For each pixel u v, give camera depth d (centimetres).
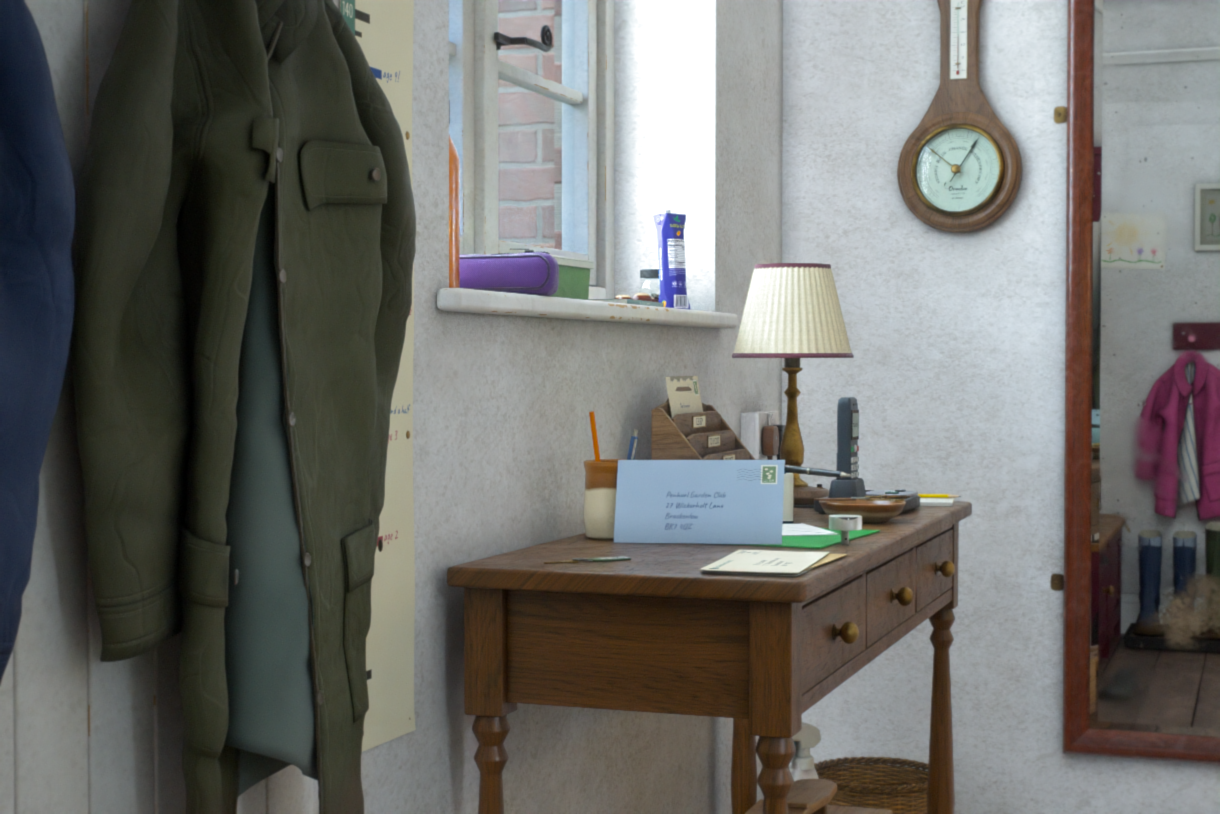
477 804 222.6
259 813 171.4
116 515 140.0
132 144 136.9
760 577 198.4
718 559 216.5
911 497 286.6
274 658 155.6
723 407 322.6
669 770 294.9
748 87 336.3
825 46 357.0
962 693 350.6
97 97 139.3
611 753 268.5
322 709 161.9
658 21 319.3
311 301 163.1
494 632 209.7
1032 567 345.6
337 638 166.5
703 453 276.2
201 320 147.5
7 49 125.3
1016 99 344.7
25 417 128.3
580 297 261.5
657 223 301.9
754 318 300.7
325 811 163.2
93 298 135.8
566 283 256.4
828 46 356.8
